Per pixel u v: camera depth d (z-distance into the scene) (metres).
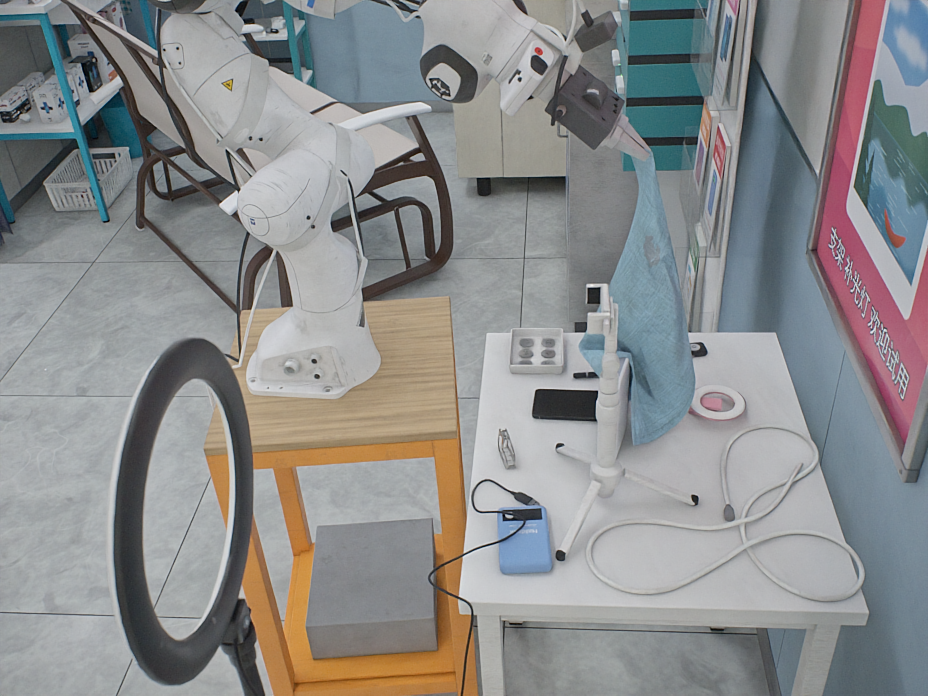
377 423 1.462
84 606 2.171
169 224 3.735
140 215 3.673
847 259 1.370
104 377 2.908
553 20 3.318
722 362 1.567
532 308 3.088
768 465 1.360
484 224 3.584
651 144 2.051
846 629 1.392
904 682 1.160
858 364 1.285
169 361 0.665
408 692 1.808
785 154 1.761
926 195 1.077
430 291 3.211
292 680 1.792
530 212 3.643
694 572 1.208
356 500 2.404
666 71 1.956
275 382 1.546
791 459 1.368
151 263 3.483
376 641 1.812
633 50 1.937
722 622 1.210
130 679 2.002
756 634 2.004
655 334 1.338
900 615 1.174
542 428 1.456
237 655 0.781
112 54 3.386
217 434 1.462
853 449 1.359
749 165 2.090
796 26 1.685
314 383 1.537
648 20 1.900
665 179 2.234
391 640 1.812
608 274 2.811
